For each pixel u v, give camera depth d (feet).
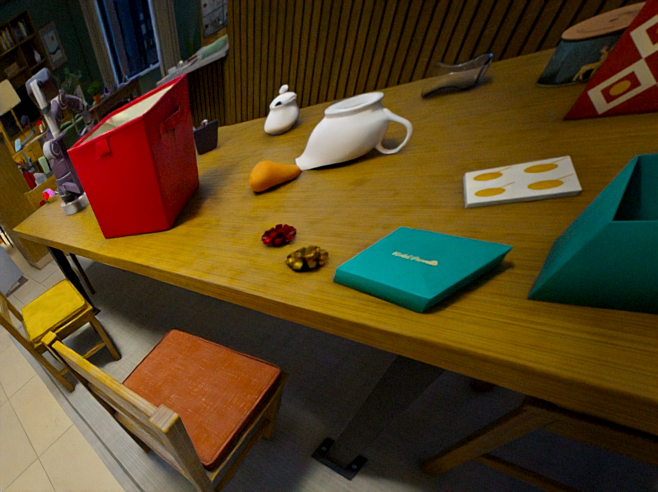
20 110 18.449
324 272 1.509
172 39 14.028
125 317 6.013
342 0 5.507
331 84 6.416
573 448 2.254
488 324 1.034
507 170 1.366
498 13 4.464
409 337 1.136
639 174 0.889
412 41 5.252
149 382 2.661
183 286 2.163
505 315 1.028
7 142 18.653
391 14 5.193
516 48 4.552
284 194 2.123
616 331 0.873
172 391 2.481
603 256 0.843
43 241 4.297
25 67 17.197
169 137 2.212
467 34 4.801
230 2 6.715
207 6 11.566
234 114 8.377
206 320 4.908
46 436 4.909
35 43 17.335
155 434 1.792
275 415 2.725
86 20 16.663
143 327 5.546
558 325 0.944
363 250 1.485
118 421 2.979
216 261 1.985
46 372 6.042
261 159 2.643
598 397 0.839
